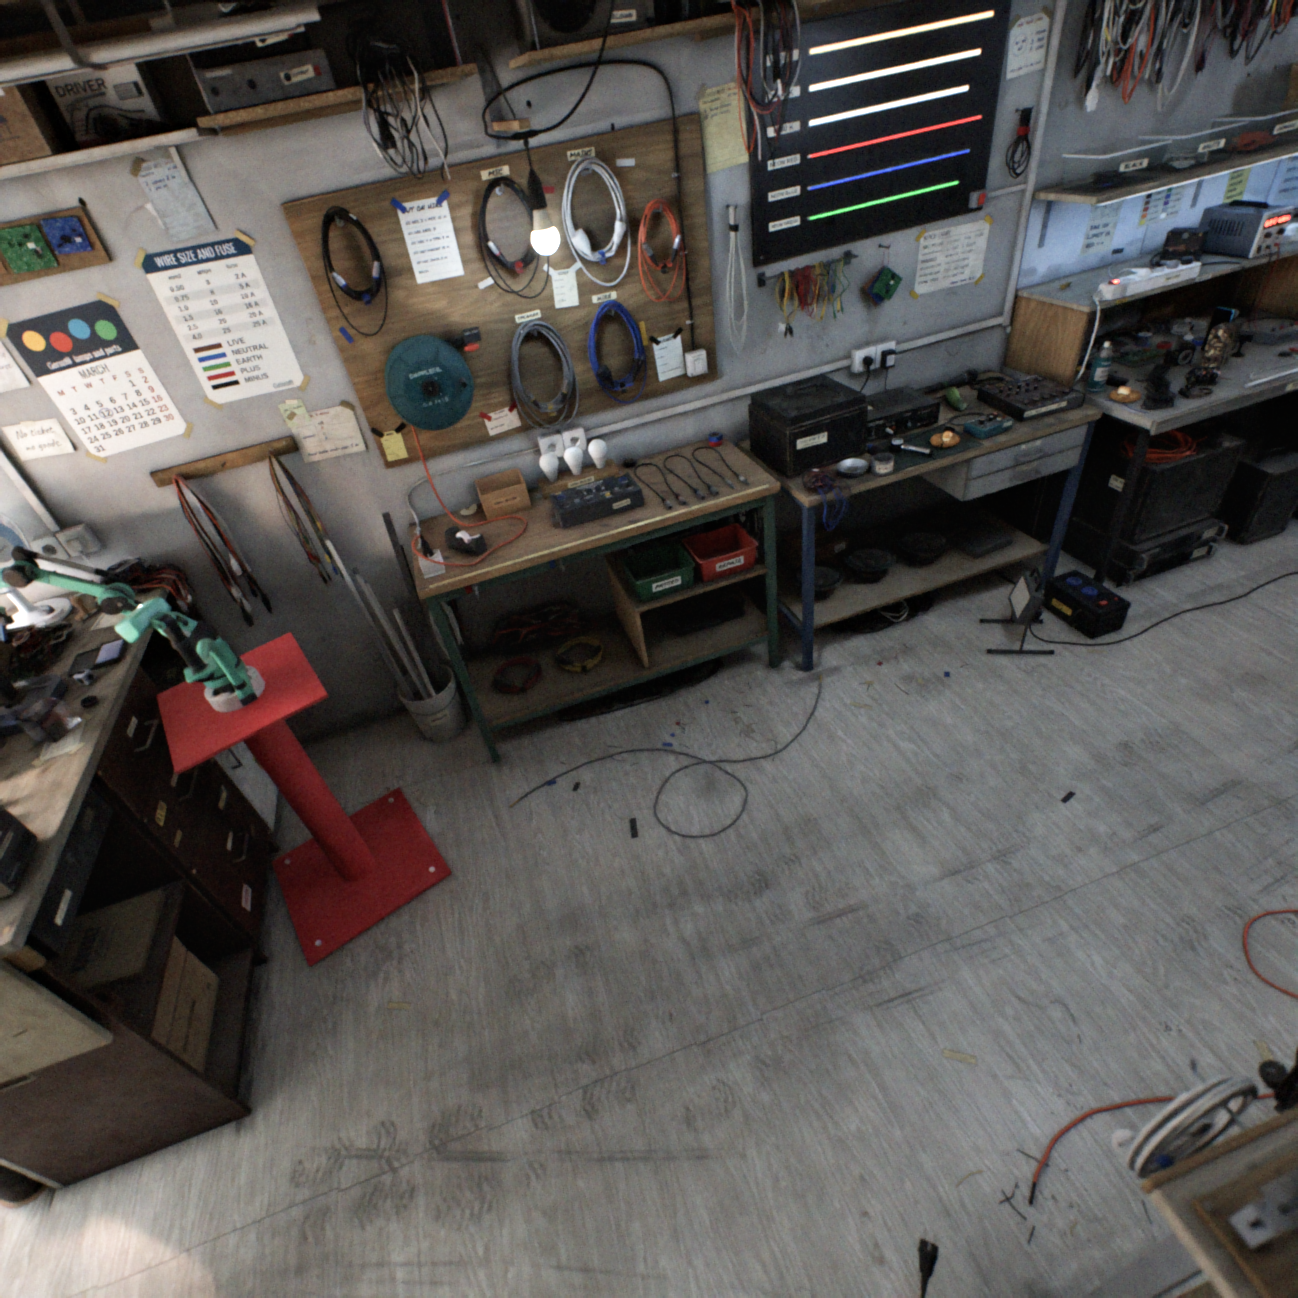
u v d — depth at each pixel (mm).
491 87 1978
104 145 1649
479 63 1941
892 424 2636
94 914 1884
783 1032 1863
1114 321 3062
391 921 2314
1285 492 2970
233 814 2320
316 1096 1927
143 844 1855
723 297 2506
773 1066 1805
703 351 2544
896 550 3130
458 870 2427
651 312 2445
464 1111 1839
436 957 2189
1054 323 2707
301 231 2027
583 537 2345
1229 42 2519
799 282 2484
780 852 2280
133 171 1860
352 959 2230
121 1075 1655
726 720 2772
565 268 2286
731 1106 1751
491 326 2320
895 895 2106
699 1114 1749
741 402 2760
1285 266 2887
